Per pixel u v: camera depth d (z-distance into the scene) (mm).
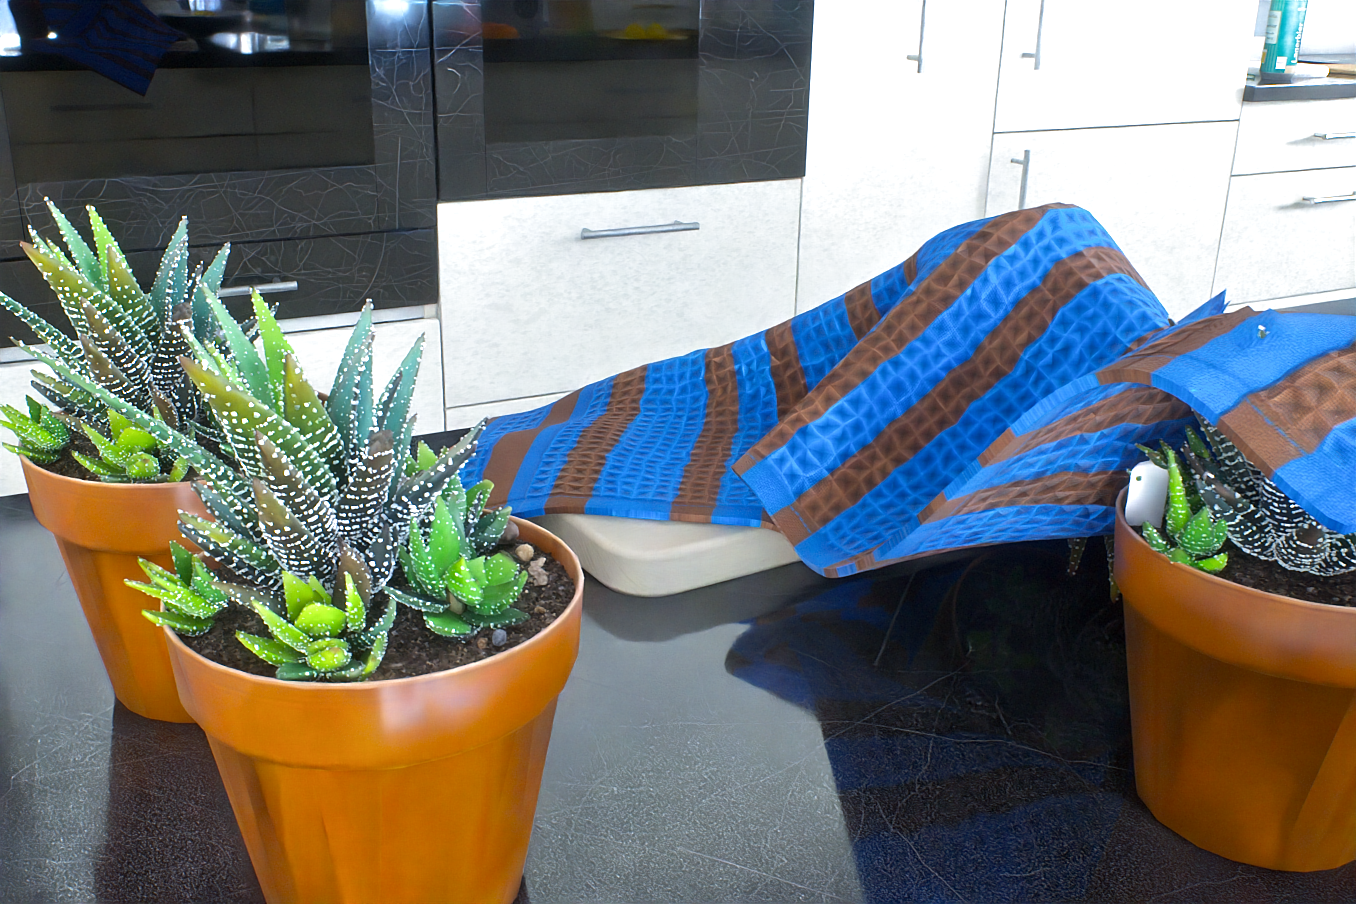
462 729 262
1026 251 474
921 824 345
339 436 281
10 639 426
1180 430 356
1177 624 312
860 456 466
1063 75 2281
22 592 457
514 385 1980
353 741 255
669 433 558
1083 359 451
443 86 1771
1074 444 339
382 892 279
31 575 469
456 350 1918
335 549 281
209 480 281
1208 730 320
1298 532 293
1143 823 347
